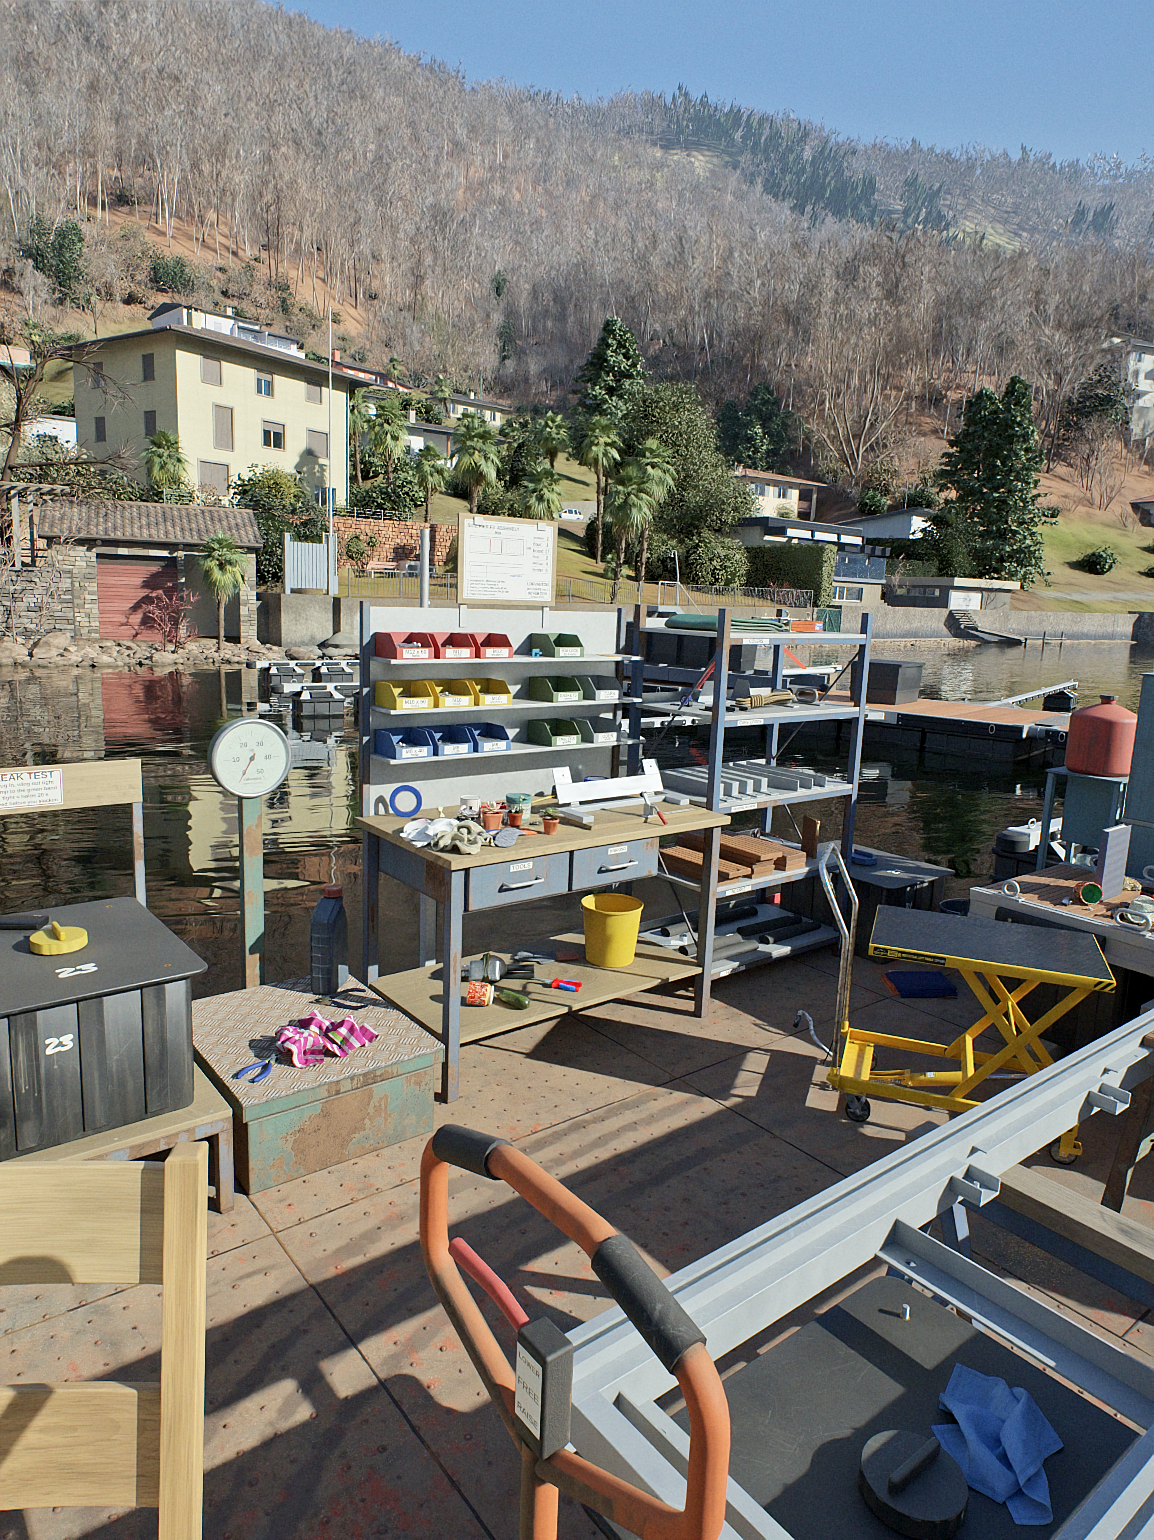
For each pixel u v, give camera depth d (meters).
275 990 3.414
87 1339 2.211
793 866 4.472
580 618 4.133
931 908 4.887
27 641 25.969
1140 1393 1.382
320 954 3.358
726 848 4.405
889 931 3.274
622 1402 1.292
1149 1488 1.092
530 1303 2.378
